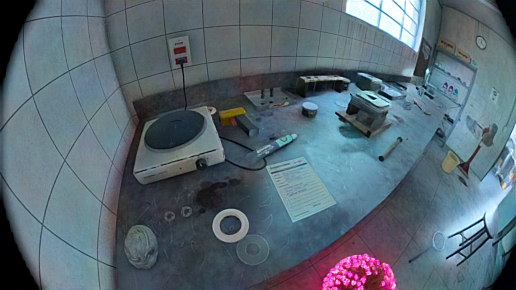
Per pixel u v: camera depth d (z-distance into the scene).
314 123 0.558
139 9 0.322
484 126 0.972
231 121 0.519
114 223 0.258
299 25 0.640
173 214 0.275
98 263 0.134
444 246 0.663
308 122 0.561
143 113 0.553
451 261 0.497
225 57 0.607
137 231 0.200
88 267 0.101
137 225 0.220
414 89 1.305
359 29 0.778
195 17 0.450
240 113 0.525
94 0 0.153
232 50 0.601
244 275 0.204
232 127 0.522
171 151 0.336
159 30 0.416
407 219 1.017
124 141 0.452
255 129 0.473
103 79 0.324
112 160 0.345
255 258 0.225
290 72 0.767
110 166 0.326
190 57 0.506
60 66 0.114
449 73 1.467
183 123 0.405
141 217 0.258
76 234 0.115
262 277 0.203
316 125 0.548
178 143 0.341
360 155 0.433
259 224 0.280
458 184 1.184
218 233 0.257
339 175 0.376
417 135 0.540
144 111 0.551
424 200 1.134
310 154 0.433
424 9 0.874
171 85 0.570
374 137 0.508
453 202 1.000
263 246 0.243
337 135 0.507
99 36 0.256
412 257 0.728
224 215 0.285
